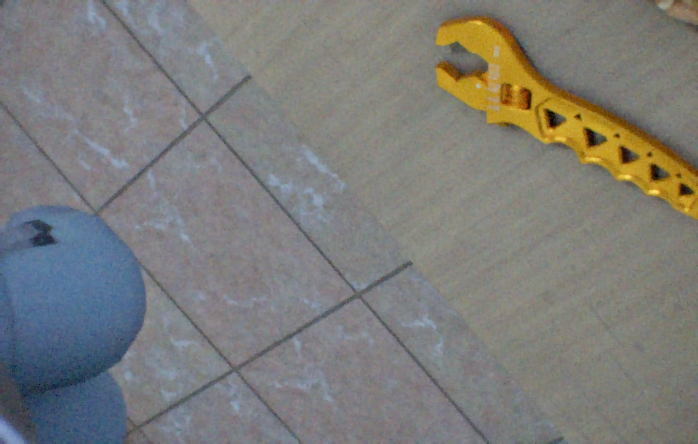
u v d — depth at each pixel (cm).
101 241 12.2
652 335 61.6
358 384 204.2
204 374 222.0
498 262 63.9
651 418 64.3
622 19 53.6
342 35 61.2
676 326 60.6
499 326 66.1
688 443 64.0
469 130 60.5
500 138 59.9
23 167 216.7
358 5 59.8
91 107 200.5
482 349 187.3
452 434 199.8
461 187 62.5
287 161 186.4
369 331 196.6
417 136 62.2
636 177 56.6
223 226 200.1
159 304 217.9
